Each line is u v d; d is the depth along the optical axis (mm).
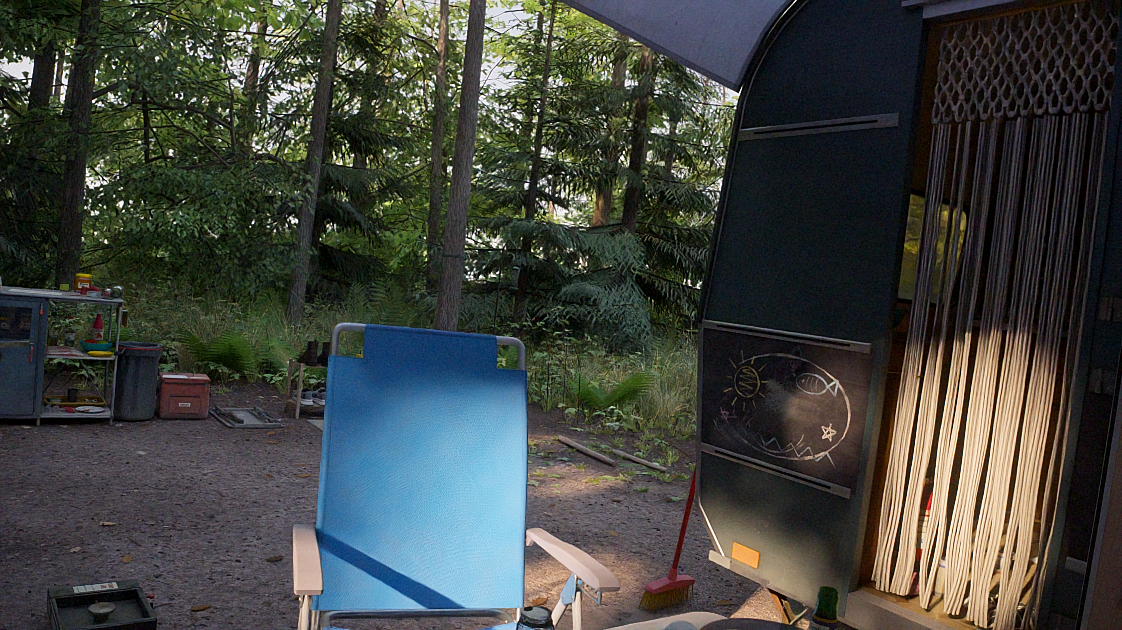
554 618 1833
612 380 8833
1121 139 1848
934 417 2279
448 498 2031
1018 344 2127
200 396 5539
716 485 2844
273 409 6239
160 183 7408
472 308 9084
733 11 2600
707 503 2873
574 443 6087
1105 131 1940
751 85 2829
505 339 2181
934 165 2310
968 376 3606
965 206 3785
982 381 2192
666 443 6385
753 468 2713
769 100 2758
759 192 2771
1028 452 2075
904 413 2342
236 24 9370
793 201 2648
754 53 2774
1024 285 2083
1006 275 2134
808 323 2569
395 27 10687
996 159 3805
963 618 2254
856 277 2434
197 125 13861
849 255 2459
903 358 2461
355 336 9053
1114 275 1846
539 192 10388
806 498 2528
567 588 1763
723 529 2802
